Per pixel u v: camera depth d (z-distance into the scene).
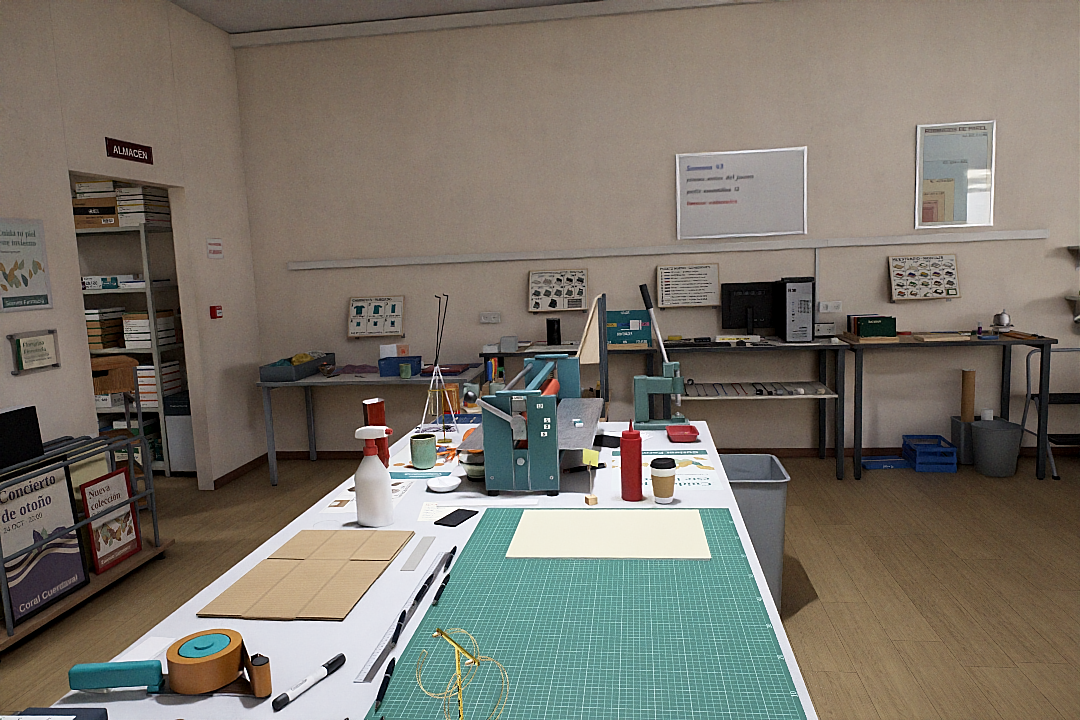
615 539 1.665
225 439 5.529
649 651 1.200
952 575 3.501
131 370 4.842
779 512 3.014
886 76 5.172
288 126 5.792
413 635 1.284
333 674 1.177
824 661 2.821
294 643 1.280
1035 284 5.213
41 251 3.871
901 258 5.292
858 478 4.987
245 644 1.283
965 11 5.054
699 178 5.416
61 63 4.042
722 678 1.116
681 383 2.708
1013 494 4.576
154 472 5.920
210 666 1.130
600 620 1.309
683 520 1.765
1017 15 5.015
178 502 5.117
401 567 1.582
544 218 5.616
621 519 1.789
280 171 5.847
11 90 3.716
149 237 6.068
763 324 5.362
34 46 3.864
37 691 2.842
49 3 3.970
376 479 1.817
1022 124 5.095
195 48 5.270
